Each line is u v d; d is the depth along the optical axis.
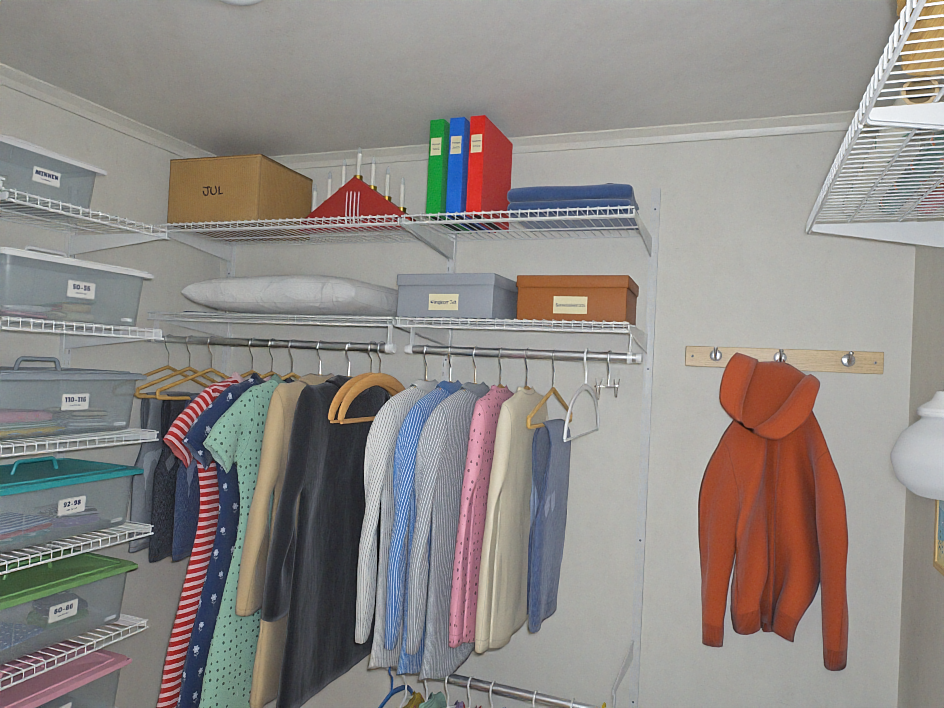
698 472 1.997
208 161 2.224
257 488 1.774
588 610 2.100
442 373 2.280
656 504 2.037
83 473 1.743
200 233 2.403
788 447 1.880
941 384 1.536
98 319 2.154
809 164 1.916
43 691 1.664
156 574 2.414
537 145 2.184
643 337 1.954
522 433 1.746
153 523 2.092
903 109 0.853
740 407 1.818
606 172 2.120
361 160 2.206
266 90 1.902
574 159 2.157
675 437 2.023
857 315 1.862
